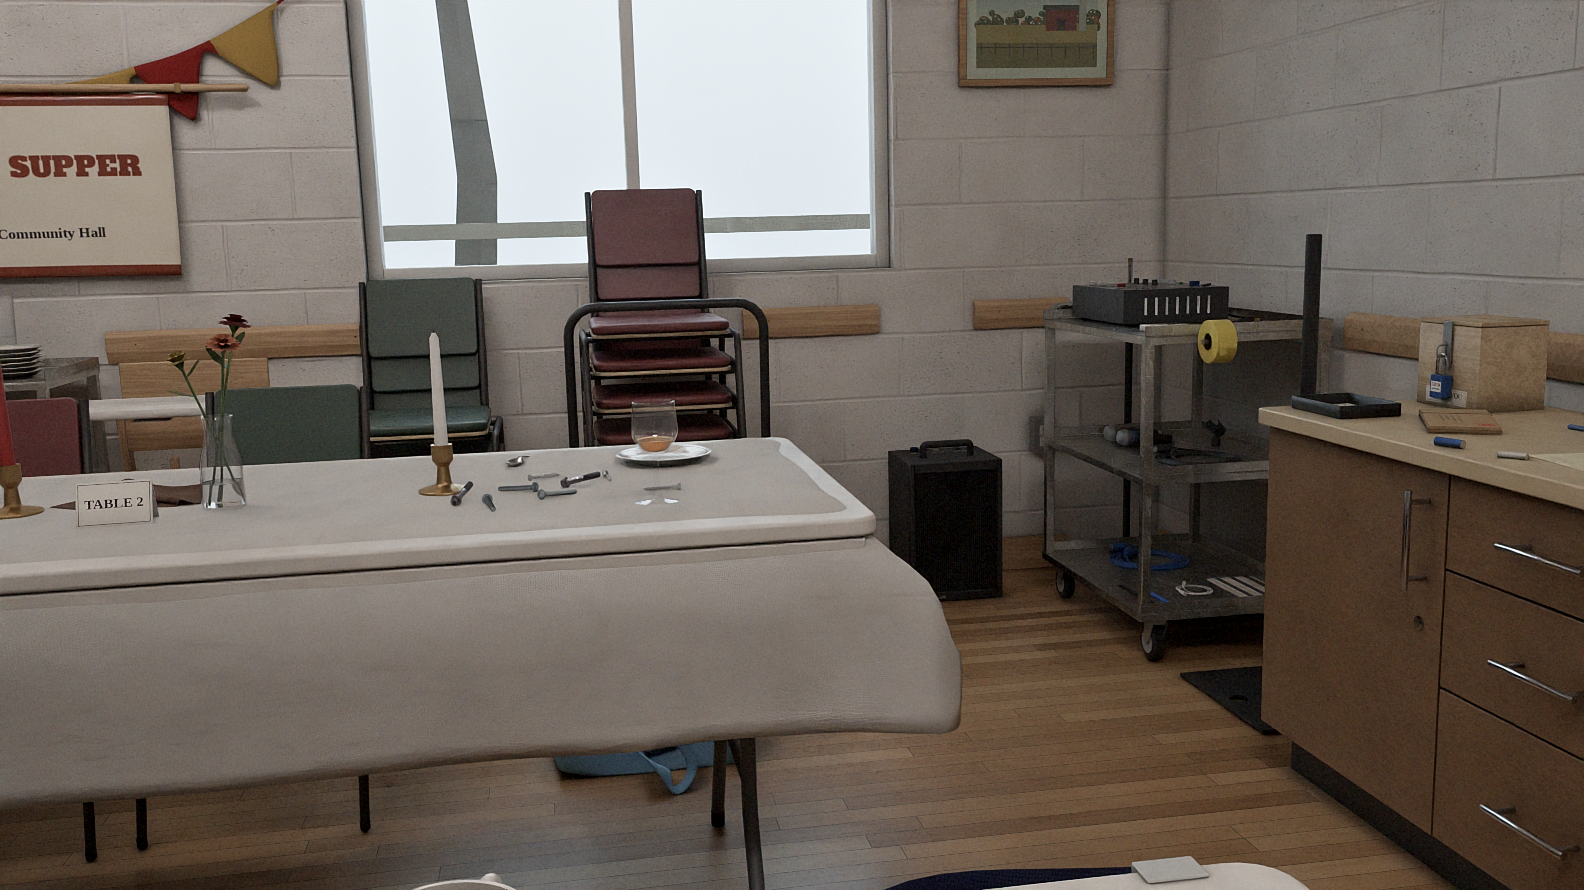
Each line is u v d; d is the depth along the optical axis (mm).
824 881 2387
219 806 2776
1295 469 2609
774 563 1855
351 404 3019
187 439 3708
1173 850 2471
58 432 2895
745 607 1840
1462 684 2160
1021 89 4232
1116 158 4322
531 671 1803
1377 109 3243
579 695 1823
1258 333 3368
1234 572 3808
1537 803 2009
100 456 3852
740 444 2448
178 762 1743
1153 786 2748
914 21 4140
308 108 3876
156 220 3817
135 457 3943
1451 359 2601
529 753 1828
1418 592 2256
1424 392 2688
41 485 2255
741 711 1865
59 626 1698
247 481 2263
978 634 3782
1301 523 2599
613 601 1812
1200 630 3767
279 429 2996
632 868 2455
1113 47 4239
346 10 3912
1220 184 4008
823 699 1887
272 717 1754
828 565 1866
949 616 3961
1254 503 3913
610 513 1903
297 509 2026
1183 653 3574
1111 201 4341
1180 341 3335
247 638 1733
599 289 3991
